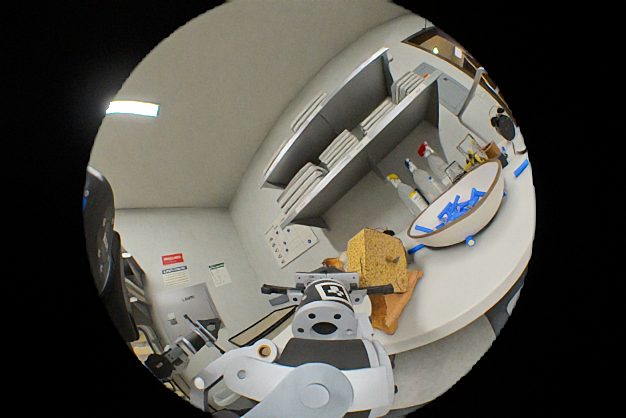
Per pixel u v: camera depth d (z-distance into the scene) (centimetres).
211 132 100.1
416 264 26.4
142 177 72.9
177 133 76.1
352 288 14.5
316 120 65.1
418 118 52.9
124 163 47.0
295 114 117.9
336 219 98.0
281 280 134.9
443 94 43.6
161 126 59.6
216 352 67.9
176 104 56.4
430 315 10.7
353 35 63.6
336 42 70.5
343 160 53.0
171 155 86.2
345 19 43.4
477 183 19.7
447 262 16.9
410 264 28.9
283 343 26.7
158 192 99.6
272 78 88.0
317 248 107.9
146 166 70.6
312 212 85.2
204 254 131.8
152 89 30.2
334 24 49.3
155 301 58.5
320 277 16.0
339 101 59.7
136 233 73.8
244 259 169.0
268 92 99.3
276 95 106.4
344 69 83.8
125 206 68.4
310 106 64.5
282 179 94.2
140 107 30.5
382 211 79.4
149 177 80.1
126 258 39.0
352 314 8.3
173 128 69.8
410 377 20.6
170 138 74.1
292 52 70.9
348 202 92.5
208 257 133.4
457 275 12.2
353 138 50.8
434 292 13.9
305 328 8.4
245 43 47.0
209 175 138.2
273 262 140.6
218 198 177.8
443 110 47.6
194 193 141.2
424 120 57.5
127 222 67.4
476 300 6.0
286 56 72.8
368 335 6.0
